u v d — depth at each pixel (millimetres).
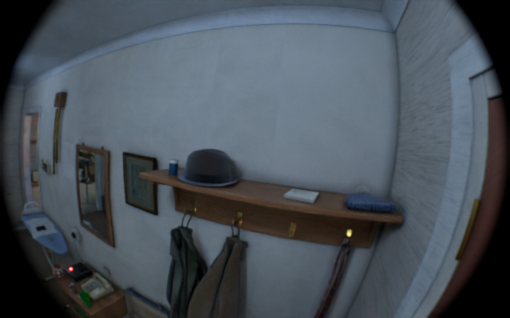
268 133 853
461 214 234
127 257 1152
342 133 768
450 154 290
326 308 758
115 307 1053
